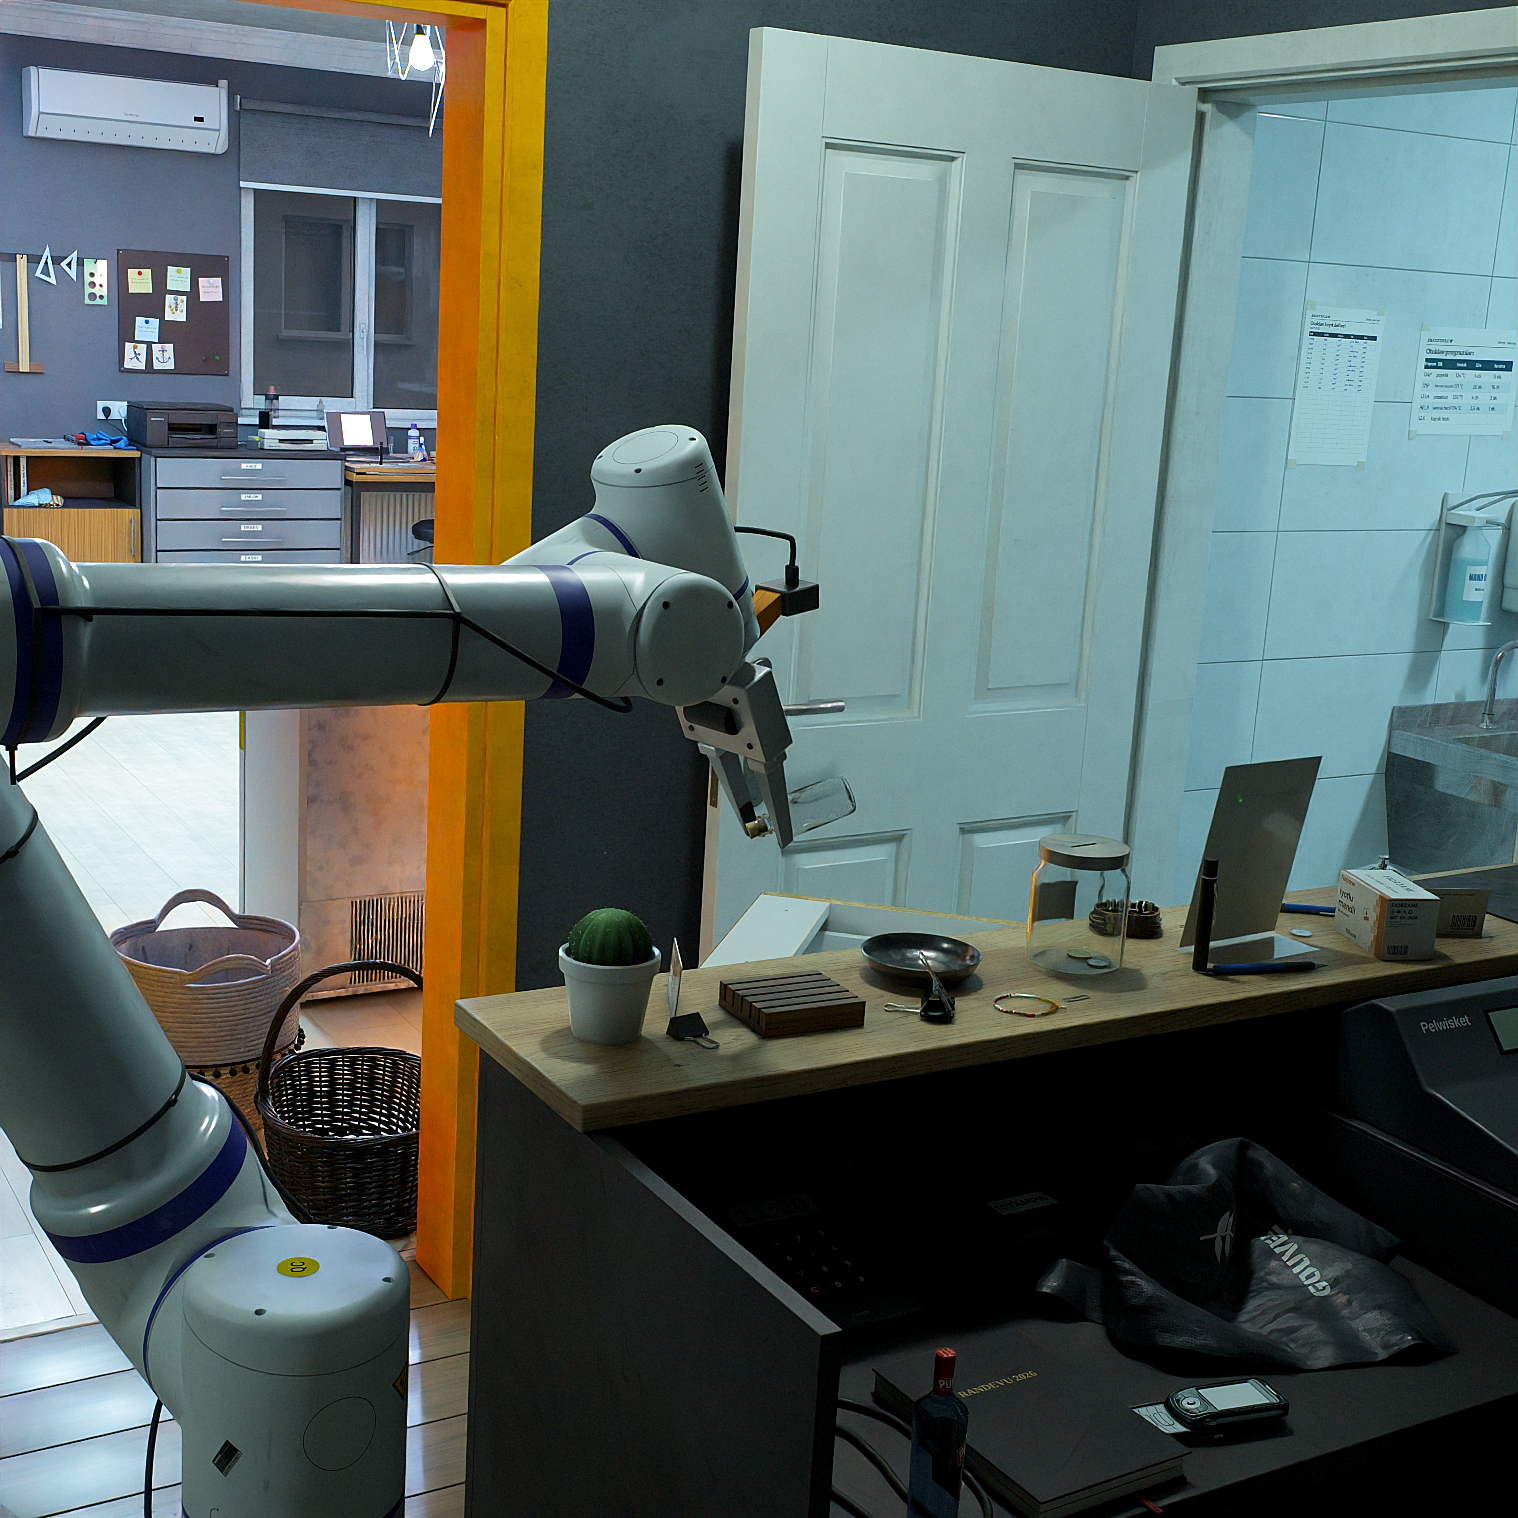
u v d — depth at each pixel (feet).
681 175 10.329
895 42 10.786
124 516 30.526
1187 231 11.465
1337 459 13.066
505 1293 5.982
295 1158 11.586
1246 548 12.841
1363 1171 6.738
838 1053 5.903
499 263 9.930
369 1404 4.655
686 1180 6.460
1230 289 11.629
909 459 10.601
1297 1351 5.940
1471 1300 6.350
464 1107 10.864
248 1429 4.569
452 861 10.679
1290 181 12.368
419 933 15.681
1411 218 12.937
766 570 10.266
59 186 30.532
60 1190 4.875
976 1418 5.350
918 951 6.776
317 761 14.968
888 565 10.676
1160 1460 5.208
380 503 33.774
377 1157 11.542
